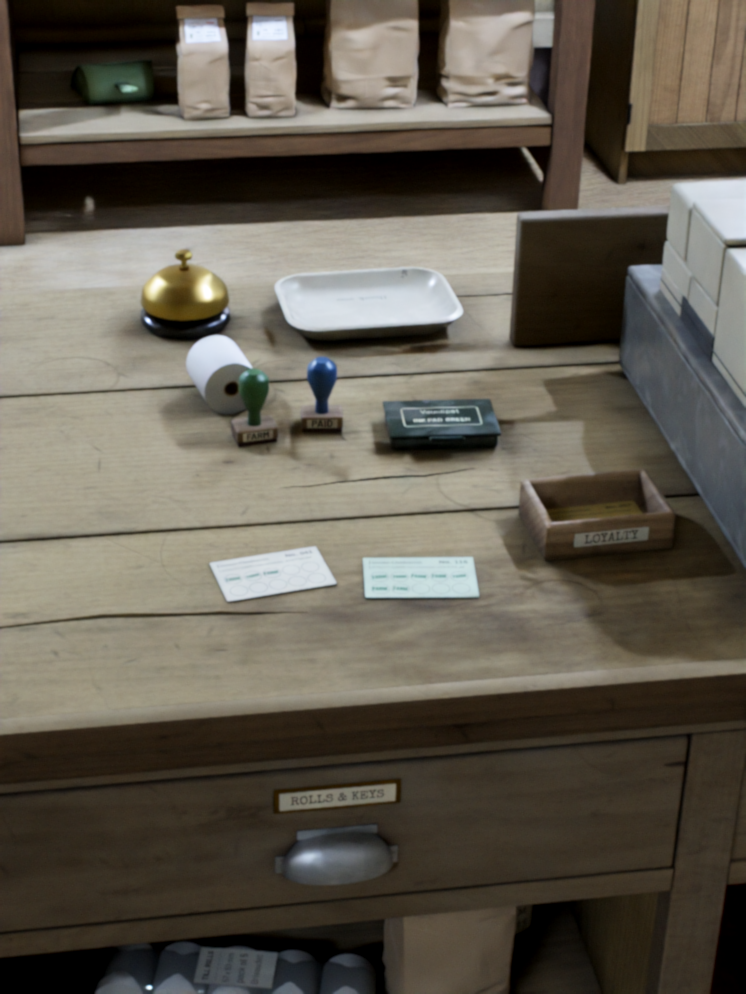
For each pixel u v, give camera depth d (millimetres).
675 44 4530
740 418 1445
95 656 1343
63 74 4545
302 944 1802
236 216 4477
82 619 1386
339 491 1549
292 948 1797
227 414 1661
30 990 1744
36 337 1786
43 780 1314
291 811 1375
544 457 1605
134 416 1654
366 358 1761
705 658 1355
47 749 1277
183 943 1729
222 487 1551
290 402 1683
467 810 1403
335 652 1353
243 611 1396
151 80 4379
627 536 1466
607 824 1433
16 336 1787
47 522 1498
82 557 1455
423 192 4634
